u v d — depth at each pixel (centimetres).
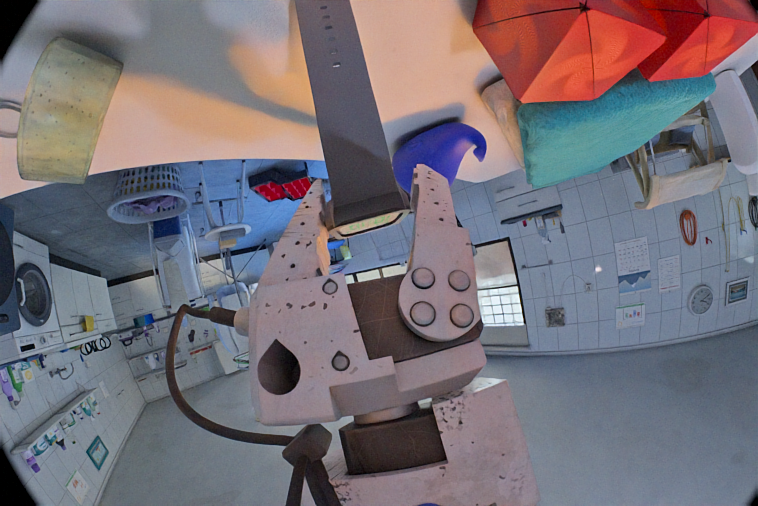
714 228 56.6
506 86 12.6
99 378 100.0
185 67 5.3
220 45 5.4
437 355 5.4
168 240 98.5
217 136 11.3
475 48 9.9
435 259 6.0
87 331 77.3
